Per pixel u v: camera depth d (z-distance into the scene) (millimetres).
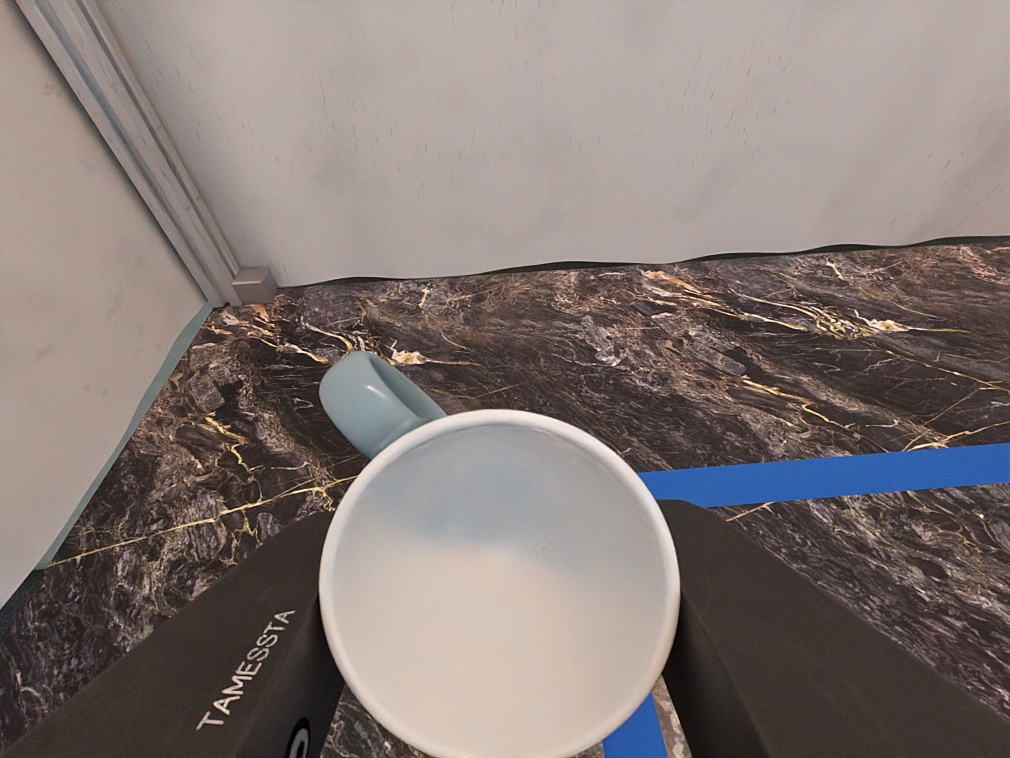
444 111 345
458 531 119
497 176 391
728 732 57
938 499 268
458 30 309
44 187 287
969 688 203
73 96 308
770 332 380
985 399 320
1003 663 209
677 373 349
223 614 70
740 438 304
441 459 107
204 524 273
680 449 299
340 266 453
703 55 330
